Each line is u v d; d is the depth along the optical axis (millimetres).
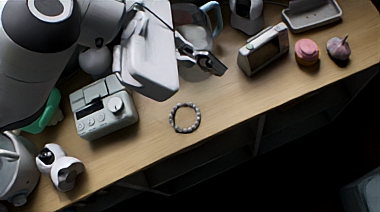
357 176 1119
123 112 636
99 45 354
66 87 746
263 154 1240
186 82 663
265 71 616
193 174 1247
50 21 248
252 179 1248
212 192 1290
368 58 547
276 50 575
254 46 544
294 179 1200
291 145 1209
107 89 662
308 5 572
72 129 733
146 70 365
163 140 670
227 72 639
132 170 685
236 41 635
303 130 1133
